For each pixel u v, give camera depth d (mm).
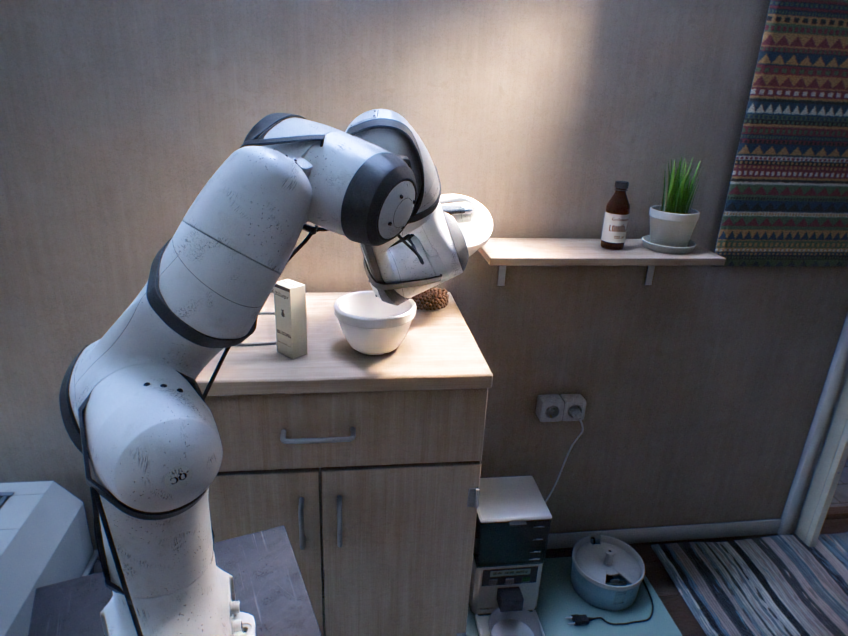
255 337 1208
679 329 1645
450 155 1394
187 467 518
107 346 599
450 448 1167
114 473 502
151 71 1252
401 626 1327
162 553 613
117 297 1419
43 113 1255
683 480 1848
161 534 599
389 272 988
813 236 1567
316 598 1266
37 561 1334
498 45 1318
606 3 1313
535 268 1525
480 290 1529
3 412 1490
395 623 1321
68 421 613
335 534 1210
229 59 1262
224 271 563
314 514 1185
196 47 1246
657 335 1644
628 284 1575
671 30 1351
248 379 1042
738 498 1905
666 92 1402
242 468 1125
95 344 632
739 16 1358
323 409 1101
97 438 525
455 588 1305
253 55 1265
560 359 1633
